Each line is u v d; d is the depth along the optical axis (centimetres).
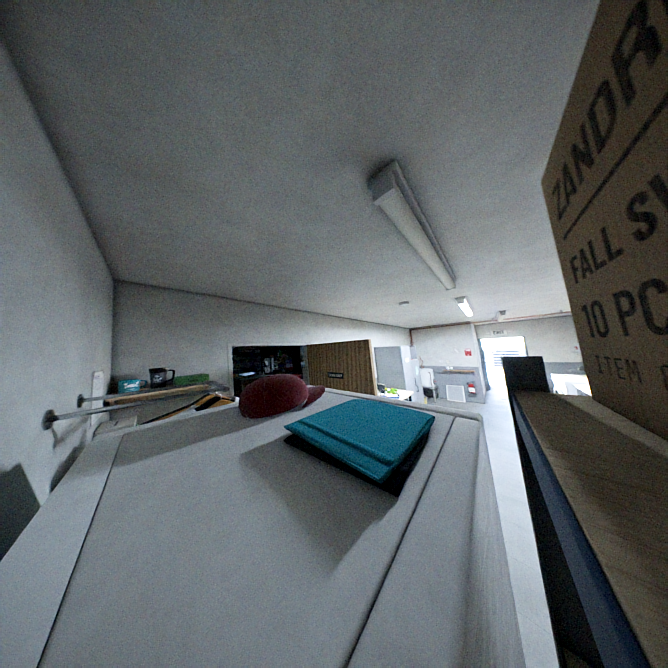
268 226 68.3
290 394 43.5
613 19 8.7
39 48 27.3
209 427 36.7
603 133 10.4
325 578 11.5
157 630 9.6
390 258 98.0
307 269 106.0
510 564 106.7
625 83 8.7
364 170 48.7
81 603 10.9
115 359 101.7
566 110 13.3
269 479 20.7
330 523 15.1
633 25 7.9
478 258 103.4
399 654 8.5
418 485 18.7
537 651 76.5
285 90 33.1
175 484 20.7
